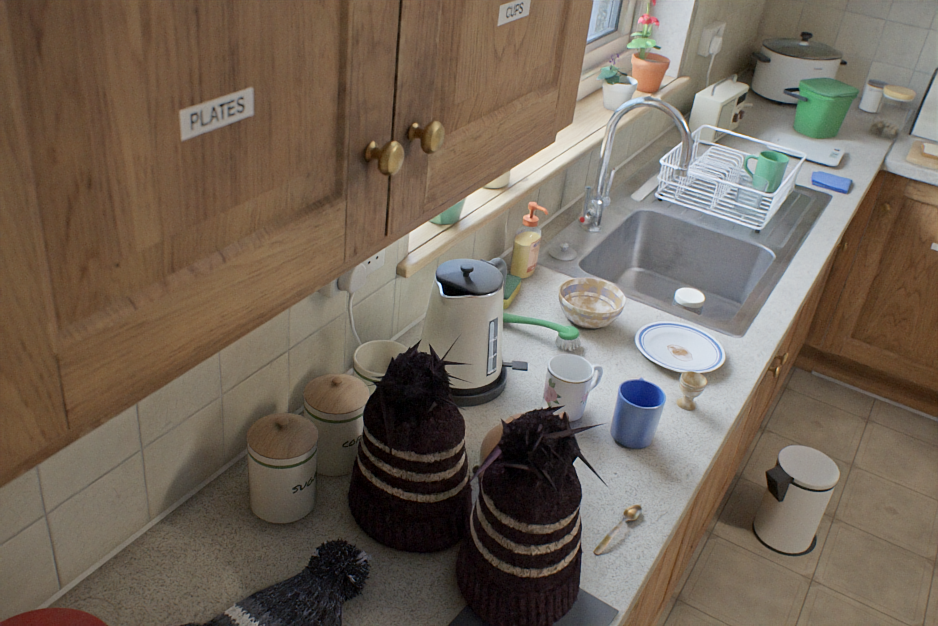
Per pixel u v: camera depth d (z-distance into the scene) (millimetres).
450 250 1842
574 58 1235
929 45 3283
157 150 640
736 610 2453
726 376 1774
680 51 2801
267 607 1160
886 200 3010
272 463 1263
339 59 794
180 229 688
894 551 2709
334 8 764
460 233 1797
